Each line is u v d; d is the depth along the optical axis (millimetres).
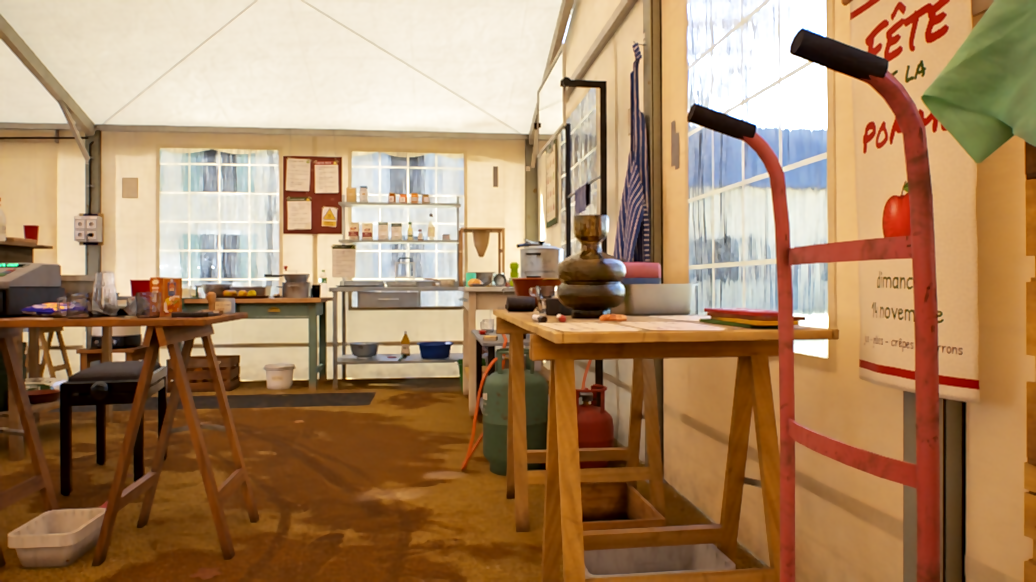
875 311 1468
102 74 5564
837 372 1763
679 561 2058
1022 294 1207
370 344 5937
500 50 5511
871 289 1491
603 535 1868
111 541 2354
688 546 2067
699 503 2679
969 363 1230
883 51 1441
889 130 1420
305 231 6491
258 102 6019
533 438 3157
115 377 2935
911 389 1341
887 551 1570
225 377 5767
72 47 5236
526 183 6722
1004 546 1243
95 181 6219
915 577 1396
